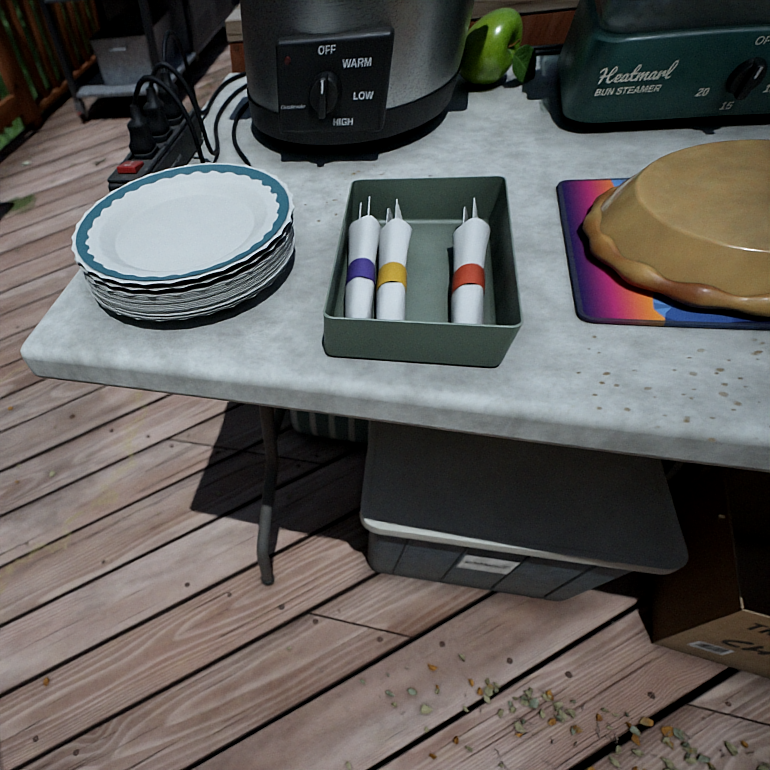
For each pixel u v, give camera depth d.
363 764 0.865
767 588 0.934
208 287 0.420
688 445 0.341
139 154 0.591
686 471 0.991
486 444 0.872
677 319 0.379
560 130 0.575
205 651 1.016
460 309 0.392
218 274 0.419
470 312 0.387
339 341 0.393
